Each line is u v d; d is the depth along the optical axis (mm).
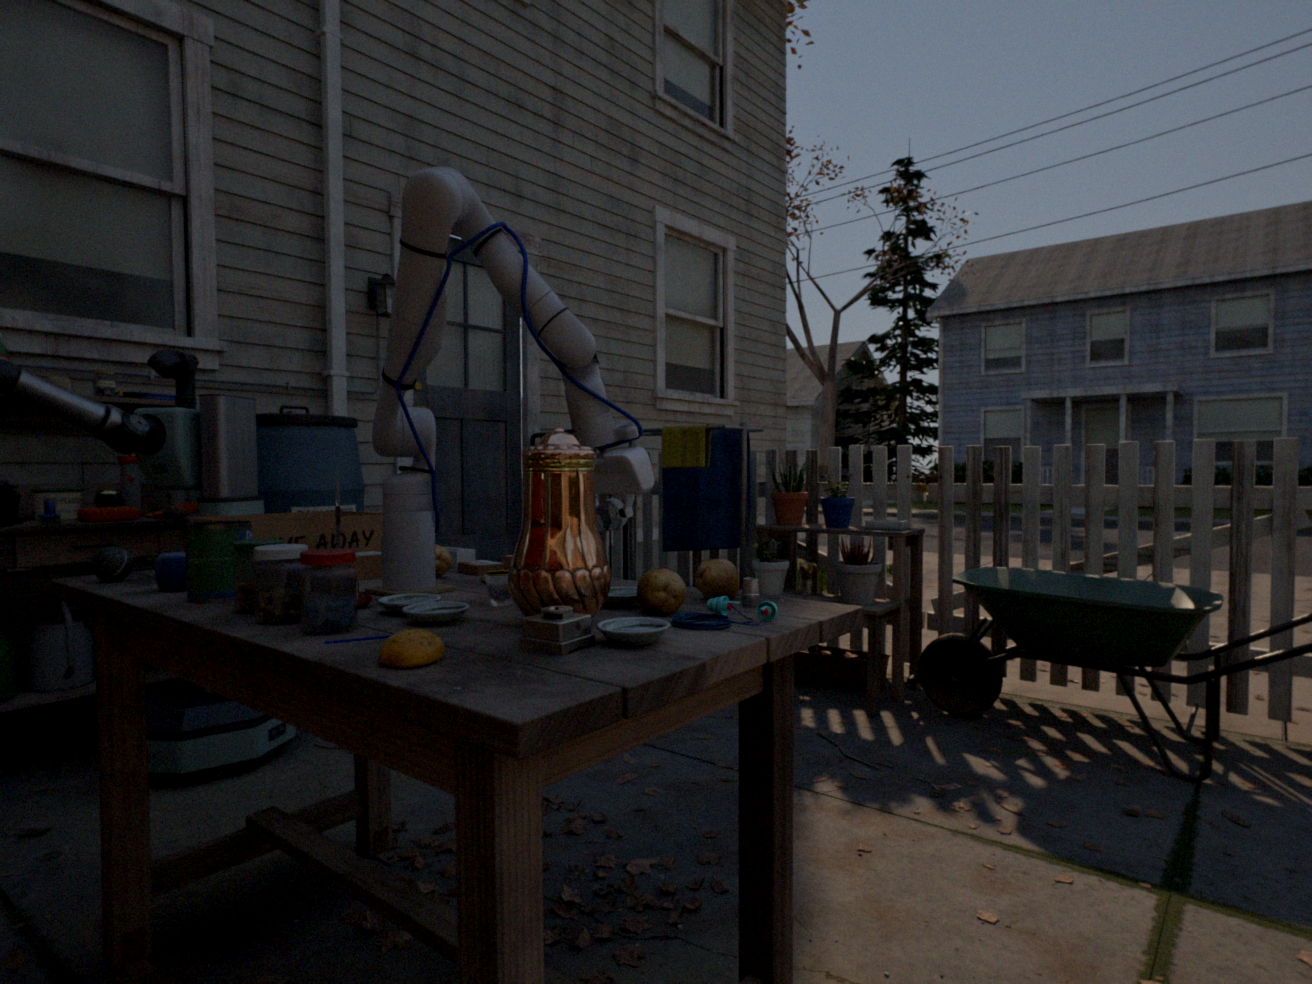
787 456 4160
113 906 1586
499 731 712
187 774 2485
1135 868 1978
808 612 1219
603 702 784
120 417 2409
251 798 2417
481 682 827
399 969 1588
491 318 4950
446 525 4660
